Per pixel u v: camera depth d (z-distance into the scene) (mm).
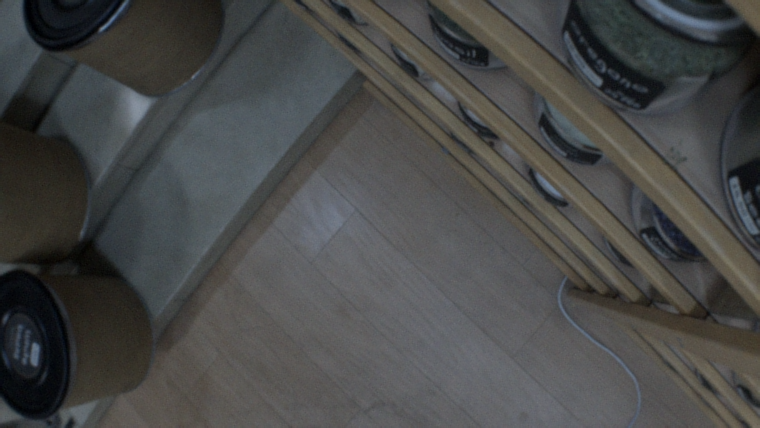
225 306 1673
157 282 1519
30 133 1220
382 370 1597
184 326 1685
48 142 1271
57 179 1235
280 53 1531
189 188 1530
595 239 889
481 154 925
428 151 1637
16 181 1073
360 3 700
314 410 1611
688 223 382
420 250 1615
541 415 1528
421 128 1473
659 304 865
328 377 1615
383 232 1633
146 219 1541
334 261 1643
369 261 1630
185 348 1679
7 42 1273
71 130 1407
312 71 1514
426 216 1621
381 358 1601
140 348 1422
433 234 1614
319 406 1610
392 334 1603
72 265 1545
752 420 818
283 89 1520
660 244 562
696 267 618
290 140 1504
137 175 1558
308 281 1647
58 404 1084
